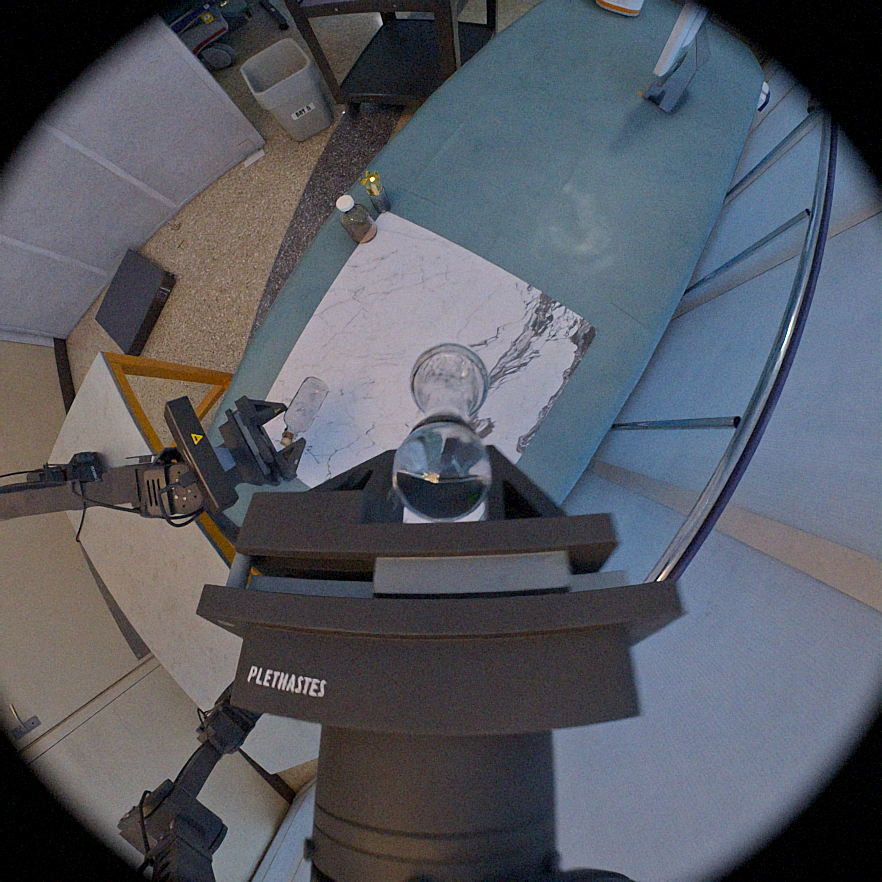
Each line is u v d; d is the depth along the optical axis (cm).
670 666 34.4
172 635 67.8
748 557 32.8
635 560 56.4
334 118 127.0
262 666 6.0
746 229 69.3
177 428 30.5
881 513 17.3
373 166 56.0
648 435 78.7
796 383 36.5
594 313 54.0
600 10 45.3
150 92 71.0
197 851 12.9
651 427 54.5
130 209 117.1
